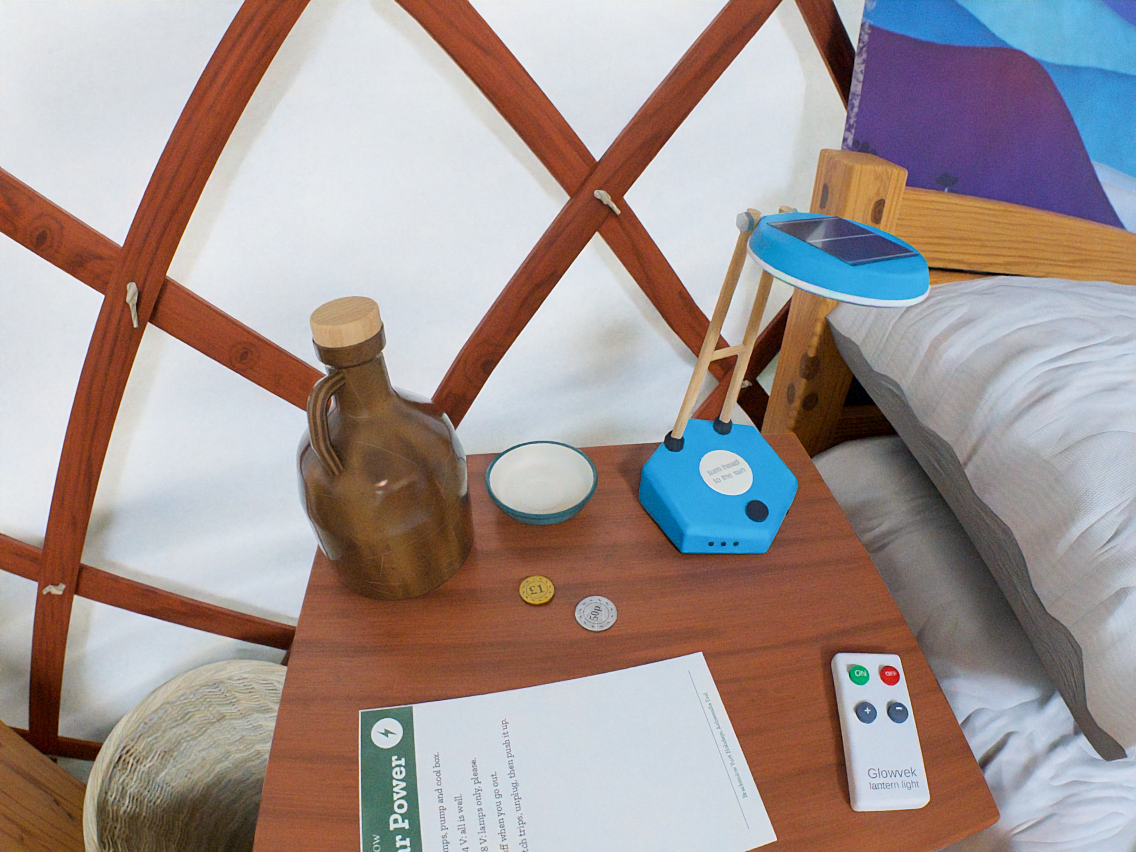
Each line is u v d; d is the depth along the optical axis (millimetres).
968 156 505
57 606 452
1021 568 284
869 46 436
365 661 329
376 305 294
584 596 370
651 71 495
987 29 405
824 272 230
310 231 460
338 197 454
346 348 283
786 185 616
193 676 523
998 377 325
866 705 281
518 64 417
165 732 517
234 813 636
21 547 416
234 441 533
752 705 303
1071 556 246
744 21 438
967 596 386
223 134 343
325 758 278
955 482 362
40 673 468
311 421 279
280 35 323
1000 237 503
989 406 328
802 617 350
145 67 325
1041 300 354
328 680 317
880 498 487
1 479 401
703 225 616
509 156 500
